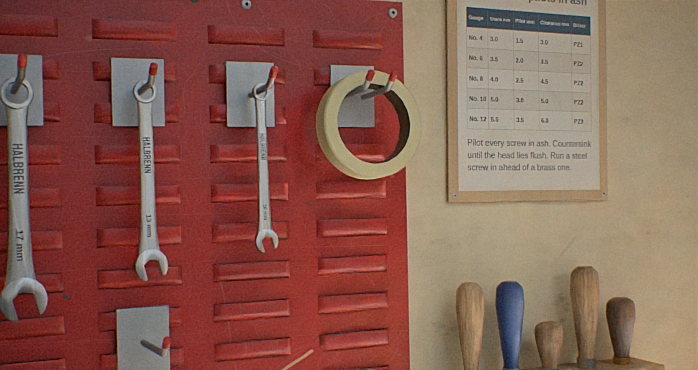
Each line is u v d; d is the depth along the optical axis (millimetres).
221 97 898
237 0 905
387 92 919
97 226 850
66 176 839
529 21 1051
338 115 937
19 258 778
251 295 908
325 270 934
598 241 1096
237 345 895
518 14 1045
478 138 1023
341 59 948
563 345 1075
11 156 780
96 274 849
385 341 960
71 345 840
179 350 875
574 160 1074
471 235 1026
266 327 914
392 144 971
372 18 963
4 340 817
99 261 851
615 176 1106
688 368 1149
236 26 897
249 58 909
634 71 1119
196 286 887
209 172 892
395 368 971
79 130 844
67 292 839
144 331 858
